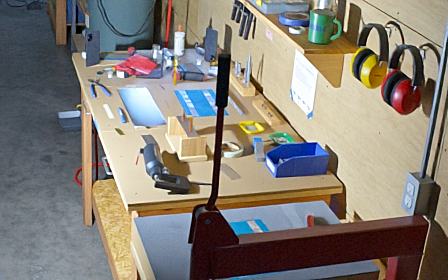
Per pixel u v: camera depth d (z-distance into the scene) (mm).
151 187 2523
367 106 2450
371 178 2452
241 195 2527
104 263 3677
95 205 3794
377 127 2394
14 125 5044
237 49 3671
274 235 1965
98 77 3411
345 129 2614
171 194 2490
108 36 4759
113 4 4671
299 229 2000
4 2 7794
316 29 2445
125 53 3733
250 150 2831
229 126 3016
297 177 2659
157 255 2187
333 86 2620
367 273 2178
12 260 3632
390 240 2055
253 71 3473
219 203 2515
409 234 2067
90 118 3724
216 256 1909
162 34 5167
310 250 1987
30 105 5368
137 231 2303
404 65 2210
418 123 2157
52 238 3840
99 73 3438
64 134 4971
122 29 4742
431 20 2053
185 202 2477
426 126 2117
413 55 2037
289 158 2749
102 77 3414
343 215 2665
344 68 2591
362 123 2491
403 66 2216
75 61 3585
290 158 2630
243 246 1919
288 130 3020
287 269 1992
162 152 2766
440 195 2066
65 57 6334
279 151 2725
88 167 3831
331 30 2453
